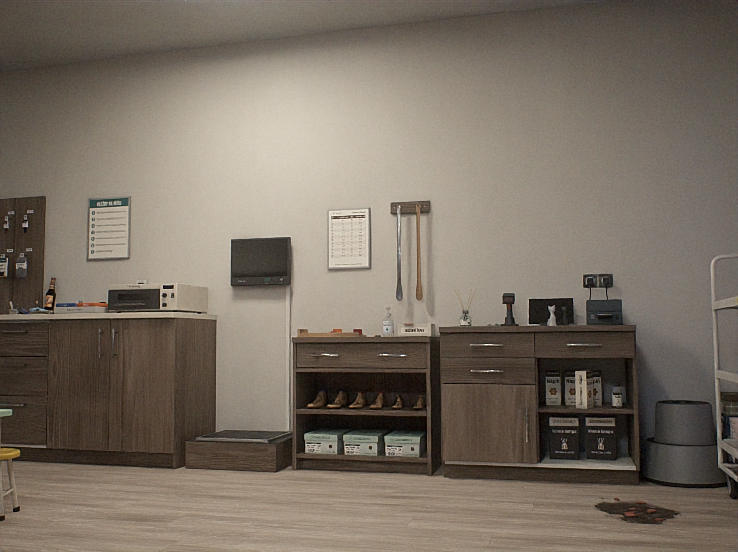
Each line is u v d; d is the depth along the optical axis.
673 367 4.017
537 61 4.327
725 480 3.586
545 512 3.085
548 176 4.262
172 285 4.273
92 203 5.009
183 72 4.921
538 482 3.729
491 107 4.376
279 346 4.605
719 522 2.885
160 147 4.923
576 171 4.224
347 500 3.344
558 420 3.858
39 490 3.585
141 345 4.260
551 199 4.249
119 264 4.937
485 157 4.364
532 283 4.241
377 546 2.597
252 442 4.113
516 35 4.369
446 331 3.851
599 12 4.256
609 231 4.154
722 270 3.989
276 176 4.694
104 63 5.084
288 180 4.671
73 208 5.062
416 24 4.532
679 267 4.046
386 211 4.493
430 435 3.947
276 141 4.712
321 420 4.489
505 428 3.759
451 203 4.395
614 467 3.630
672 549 2.525
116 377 4.286
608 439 3.816
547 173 4.265
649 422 4.027
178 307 4.279
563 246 4.212
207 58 4.882
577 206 4.209
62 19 4.449
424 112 4.478
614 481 3.672
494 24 4.408
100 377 4.313
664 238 4.077
